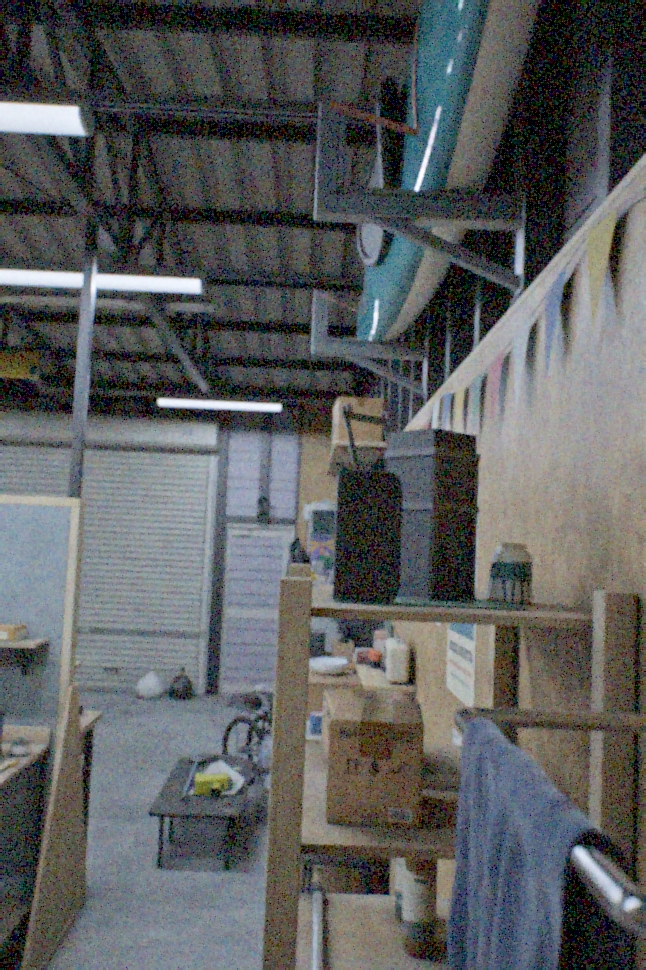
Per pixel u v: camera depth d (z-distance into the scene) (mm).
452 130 1669
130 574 9805
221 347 8745
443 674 2641
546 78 1910
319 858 3287
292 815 1088
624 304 1227
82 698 9225
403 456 1416
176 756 6973
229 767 5549
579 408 1413
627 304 1216
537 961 558
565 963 606
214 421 9634
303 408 10013
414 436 1404
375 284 2754
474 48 1443
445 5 1476
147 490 9882
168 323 5817
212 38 3972
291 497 10043
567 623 1158
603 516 1275
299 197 5651
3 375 6700
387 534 1268
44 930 3484
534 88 1907
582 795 1313
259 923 4007
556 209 1888
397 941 1513
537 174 1893
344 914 1613
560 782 1425
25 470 9862
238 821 5438
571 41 1897
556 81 1910
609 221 1263
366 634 5906
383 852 1131
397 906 1600
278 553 9964
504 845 681
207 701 9363
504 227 1913
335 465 6184
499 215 1884
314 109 2742
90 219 3860
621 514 1202
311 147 5084
